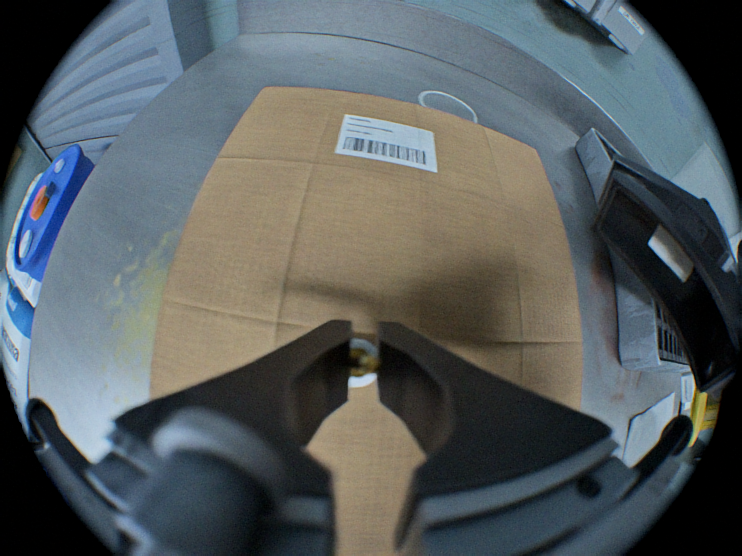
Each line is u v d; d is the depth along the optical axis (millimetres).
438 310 135
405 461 105
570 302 155
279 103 172
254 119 161
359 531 87
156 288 114
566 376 135
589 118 246
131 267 114
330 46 235
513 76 250
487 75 267
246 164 146
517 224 168
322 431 105
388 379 78
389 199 153
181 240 122
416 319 131
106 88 227
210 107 168
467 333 133
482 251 153
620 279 172
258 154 150
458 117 203
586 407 134
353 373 104
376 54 240
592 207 216
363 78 209
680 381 180
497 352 132
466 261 148
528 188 186
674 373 178
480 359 130
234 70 194
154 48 191
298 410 53
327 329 87
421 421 60
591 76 185
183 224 130
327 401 72
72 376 75
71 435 56
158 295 113
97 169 128
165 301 110
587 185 231
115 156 136
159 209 130
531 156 208
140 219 124
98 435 69
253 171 145
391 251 141
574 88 215
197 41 225
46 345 70
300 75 198
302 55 217
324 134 164
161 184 135
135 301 109
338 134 166
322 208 143
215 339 110
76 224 109
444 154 178
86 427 67
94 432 69
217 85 181
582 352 144
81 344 87
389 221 148
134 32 132
